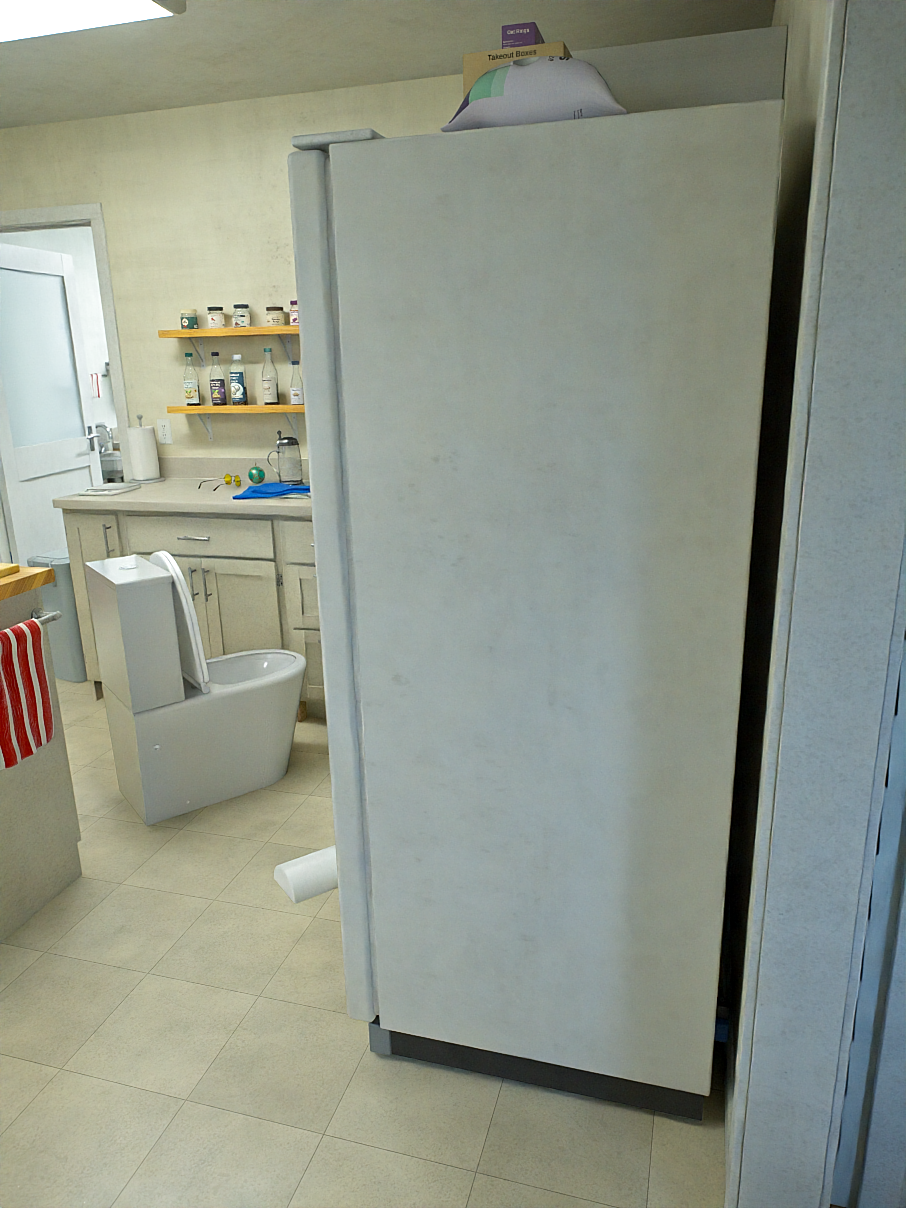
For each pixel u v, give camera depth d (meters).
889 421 1.025
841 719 1.138
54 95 3.357
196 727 2.788
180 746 2.774
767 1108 1.335
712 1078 1.767
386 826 1.652
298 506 3.204
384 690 1.570
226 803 2.912
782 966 1.261
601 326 1.290
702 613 1.366
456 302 1.341
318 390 1.446
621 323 1.281
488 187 1.281
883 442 1.033
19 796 2.271
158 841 2.692
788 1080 1.311
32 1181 1.581
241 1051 1.866
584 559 1.397
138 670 2.631
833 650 1.116
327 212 1.369
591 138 1.224
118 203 3.752
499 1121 1.680
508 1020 1.697
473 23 2.733
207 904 2.374
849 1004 1.253
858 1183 1.476
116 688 2.765
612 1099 1.691
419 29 2.772
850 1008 1.254
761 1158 1.363
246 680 3.151
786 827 1.200
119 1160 1.618
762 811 1.210
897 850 1.297
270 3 2.540
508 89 1.275
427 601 1.496
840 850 1.188
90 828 2.777
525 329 1.323
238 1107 1.727
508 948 1.649
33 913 2.344
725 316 1.239
